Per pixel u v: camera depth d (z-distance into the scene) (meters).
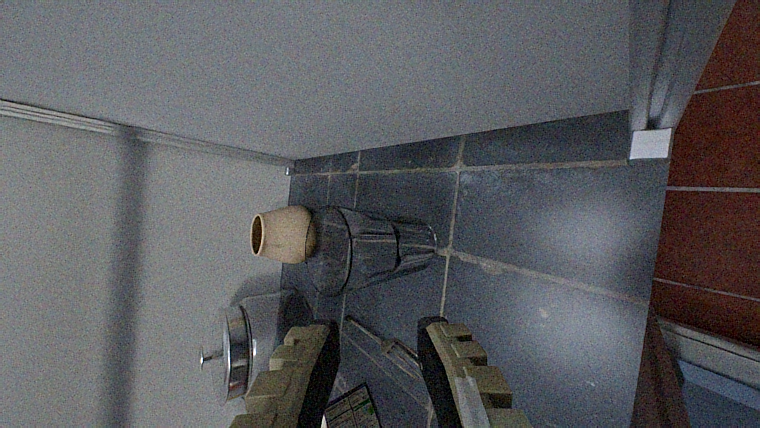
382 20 0.106
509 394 0.066
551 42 0.107
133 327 0.430
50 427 0.375
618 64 0.117
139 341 0.438
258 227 0.479
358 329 0.362
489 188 0.227
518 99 0.163
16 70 0.205
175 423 0.487
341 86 0.173
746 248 0.526
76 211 0.373
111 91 0.234
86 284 0.387
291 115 0.249
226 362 0.366
